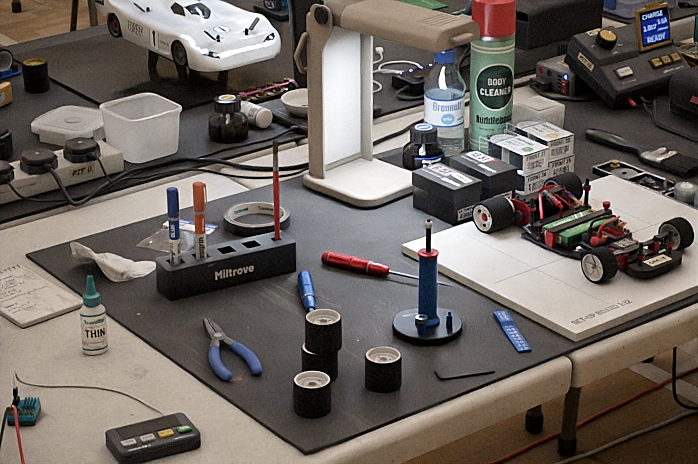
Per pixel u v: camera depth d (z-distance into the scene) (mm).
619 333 2127
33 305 2187
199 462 1863
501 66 2586
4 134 2626
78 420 1944
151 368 2052
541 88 2902
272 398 1979
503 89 2602
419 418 1945
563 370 2060
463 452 3294
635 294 2188
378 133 2744
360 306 2188
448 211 2410
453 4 3355
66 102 2868
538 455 3283
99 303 2063
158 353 2086
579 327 2107
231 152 2662
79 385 2011
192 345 2096
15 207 2475
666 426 3377
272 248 2249
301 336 2115
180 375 2037
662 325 2154
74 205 2471
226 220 2393
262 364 2052
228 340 2087
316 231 2396
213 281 2223
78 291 2230
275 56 3057
